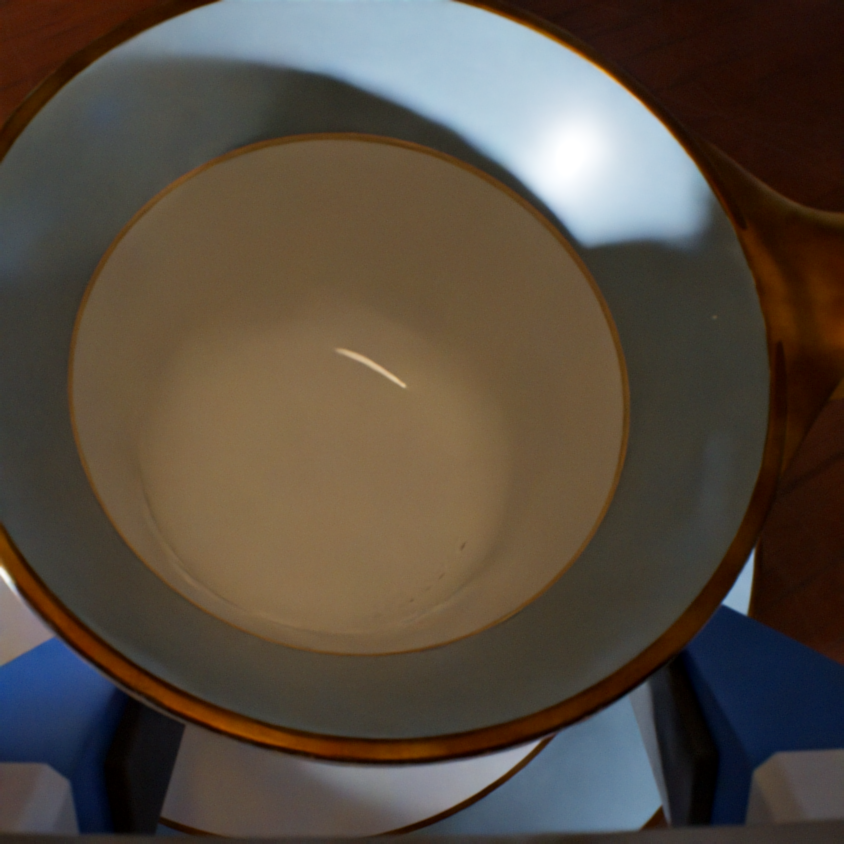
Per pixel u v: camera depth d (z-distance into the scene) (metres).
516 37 0.121
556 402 0.137
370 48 0.123
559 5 0.195
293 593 0.148
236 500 0.151
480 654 0.114
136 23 0.114
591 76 0.121
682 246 0.121
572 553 0.123
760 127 0.195
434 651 0.116
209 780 0.149
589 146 0.124
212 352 0.152
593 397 0.131
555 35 0.120
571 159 0.126
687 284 0.121
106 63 0.113
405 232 0.140
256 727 0.099
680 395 0.121
